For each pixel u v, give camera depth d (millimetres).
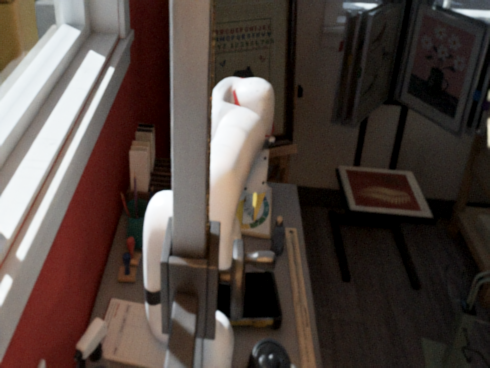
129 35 1383
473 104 2034
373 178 2398
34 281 790
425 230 2601
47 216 795
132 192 1420
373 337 2072
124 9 1333
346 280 2302
